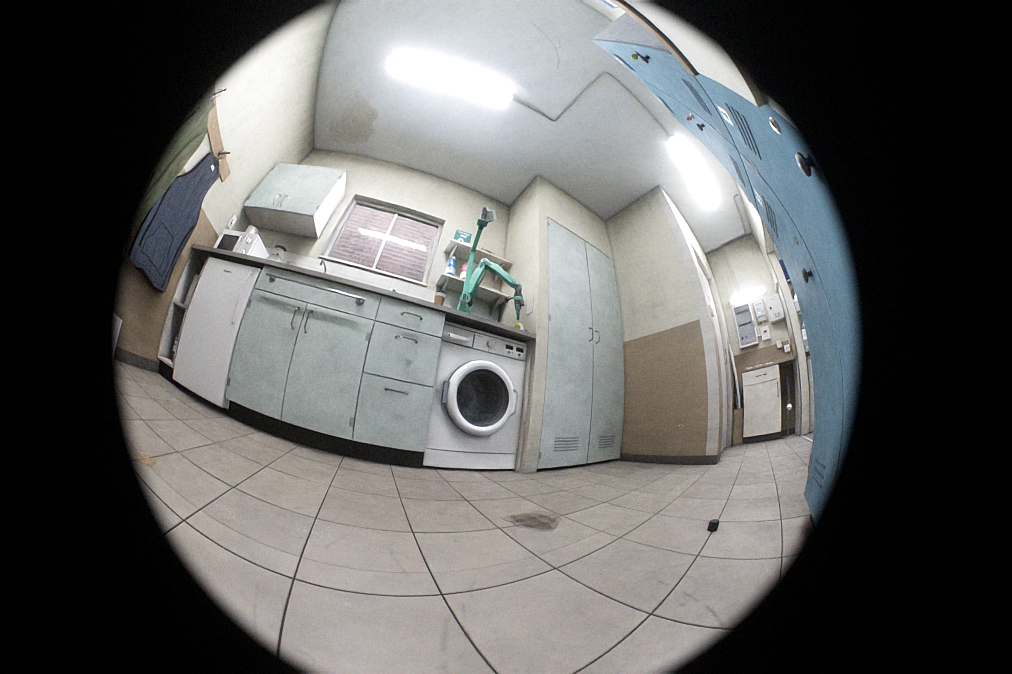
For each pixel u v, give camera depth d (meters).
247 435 0.618
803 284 0.158
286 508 0.325
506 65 0.973
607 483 1.043
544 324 1.652
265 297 0.878
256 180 0.993
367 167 1.908
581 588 0.248
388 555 0.321
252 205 1.021
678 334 1.555
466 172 2.227
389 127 1.597
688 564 0.204
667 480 0.912
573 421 1.595
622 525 0.508
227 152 0.425
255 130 0.590
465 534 0.492
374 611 0.150
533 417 1.449
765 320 1.461
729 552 0.156
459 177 2.302
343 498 0.522
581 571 0.308
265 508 0.271
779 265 1.063
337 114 1.282
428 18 0.451
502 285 2.298
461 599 0.228
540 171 2.100
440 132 1.716
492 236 2.418
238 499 0.229
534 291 1.743
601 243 2.359
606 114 1.247
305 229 1.431
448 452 1.235
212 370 0.638
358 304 1.131
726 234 1.904
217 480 0.223
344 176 1.502
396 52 0.761
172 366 0.440
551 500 0.821
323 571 0.193
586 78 0.949
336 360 1.028
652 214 1.895
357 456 1.014
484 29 0.612
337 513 0.422
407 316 1.248
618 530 0.479
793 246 0.156
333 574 0.198
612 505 0.702
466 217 2.324
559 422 1.535
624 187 2.005
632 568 0.274
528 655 0.098
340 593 0.160
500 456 1.365
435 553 0.373
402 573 0.273
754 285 1.640
